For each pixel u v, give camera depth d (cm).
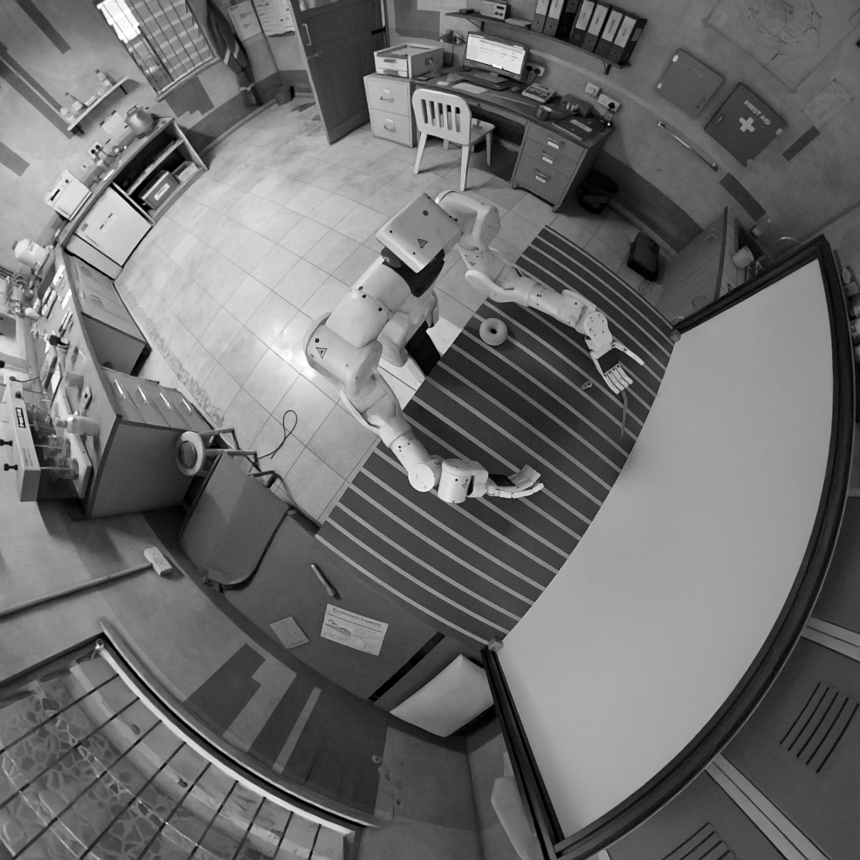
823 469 22.3
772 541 28.5
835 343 21.9
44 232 81.9
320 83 125.5
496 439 99.8
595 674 47.8
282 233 184.0
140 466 104.8
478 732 118.2
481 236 64.2
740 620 26.0
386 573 94.7
